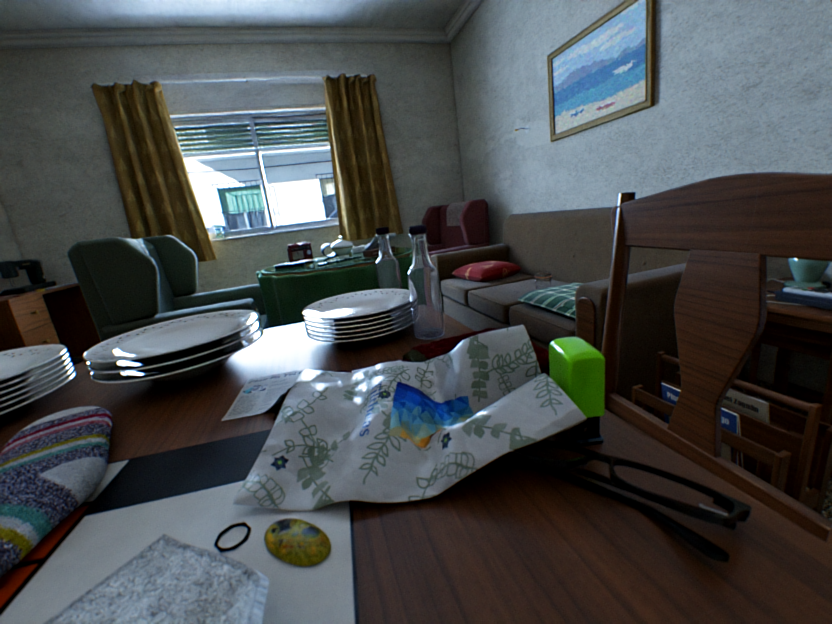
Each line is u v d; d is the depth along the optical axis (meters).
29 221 2.988
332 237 3.749
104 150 3.043
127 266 1.665
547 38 2.374
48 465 0.275
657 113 1.763
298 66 3.342
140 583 0.195
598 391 0.259
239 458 0.307
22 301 2.400
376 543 0.209
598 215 2.069
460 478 0.232
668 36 1.637
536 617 0.161
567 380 0.261
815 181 0.354
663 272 1.368
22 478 0.261
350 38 3.388
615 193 2.098
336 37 3.347
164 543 0.220
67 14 2.576
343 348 0.553
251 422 0.365
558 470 0.243
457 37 3.523
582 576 0.176
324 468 0.270
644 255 1.792
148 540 0.229
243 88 3.247
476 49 3.236
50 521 0.236
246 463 0.299
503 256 3.010
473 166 3.718
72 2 2.461
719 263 0.462
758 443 0.961
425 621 0.165
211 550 0.217
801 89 1.237
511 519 0.214
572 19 2.146
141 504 0.264
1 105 2.782
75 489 0.257
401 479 0.245
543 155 2.645
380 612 0.171
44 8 2.473
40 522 0.230
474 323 2.383
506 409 0.256
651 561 0.178
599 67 2.019
